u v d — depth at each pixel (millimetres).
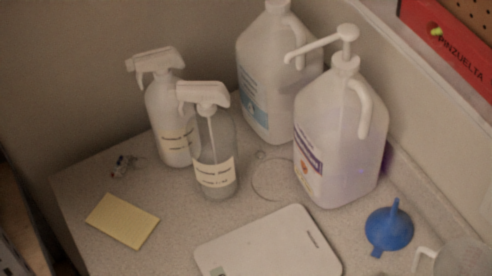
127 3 1090
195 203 1154
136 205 1160
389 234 1048
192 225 1125
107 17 1088
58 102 1167
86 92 1187
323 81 970
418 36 754
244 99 1212
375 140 1006
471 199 949
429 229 1081
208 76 1334
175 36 1206
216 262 1054
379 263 1048
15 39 1014
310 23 1221
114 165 1223
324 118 970
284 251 1058
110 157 1237
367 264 1049
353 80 932
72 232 1130
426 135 1002
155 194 1173
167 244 1103
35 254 1048
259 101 1147
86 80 1166
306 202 1139
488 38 717
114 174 1206
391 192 1138
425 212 1078
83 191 1188
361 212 1116
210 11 1206
